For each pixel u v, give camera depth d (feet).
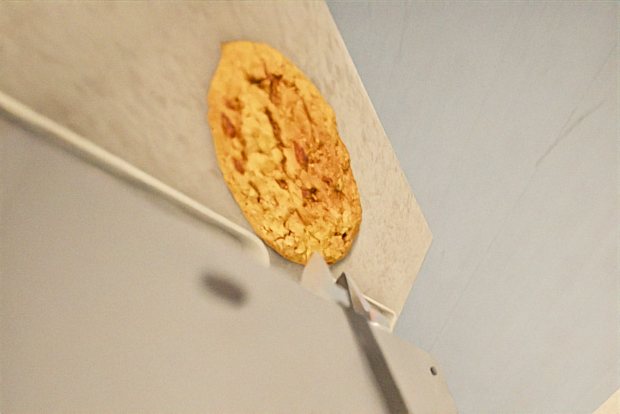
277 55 0.274
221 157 0.289
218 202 0.322
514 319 0.996
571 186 0.818
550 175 0.842
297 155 0.328
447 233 1.075
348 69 0.354
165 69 0.234
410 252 0.773
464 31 0.895
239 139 0.284
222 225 0.306
